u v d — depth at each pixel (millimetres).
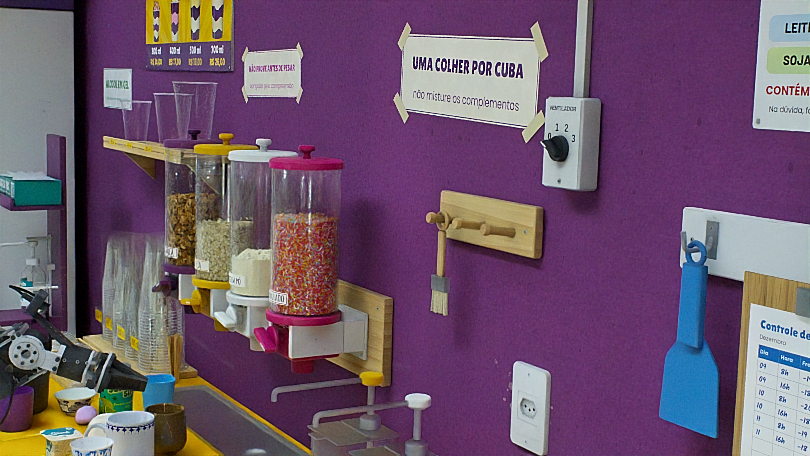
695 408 1265
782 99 1189
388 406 1637
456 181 1731
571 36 1483
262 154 2000
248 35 2394
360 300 1969
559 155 1438
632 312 1403
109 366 1856
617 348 1430
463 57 1699
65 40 3396
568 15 1487
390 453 1674
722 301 1275
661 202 1352
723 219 1247
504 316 1637
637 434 1404
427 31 1786
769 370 1176
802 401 1141
